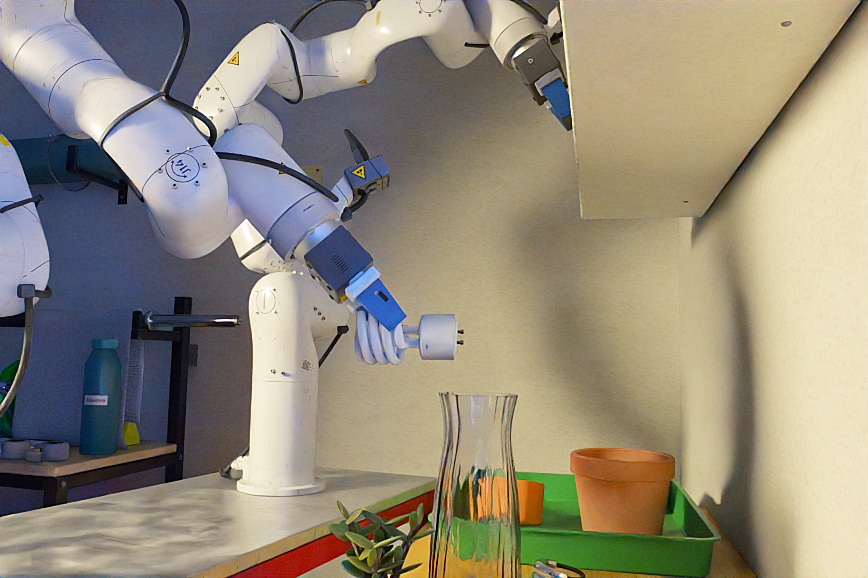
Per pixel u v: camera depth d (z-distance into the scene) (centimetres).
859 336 46.3
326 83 104.1
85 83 63.4
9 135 194.8
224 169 66.4
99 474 138.1
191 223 61.0
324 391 164.3
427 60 167.1
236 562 64.7
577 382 150.9
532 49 91.0
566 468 149.6
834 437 51.1
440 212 162.3
